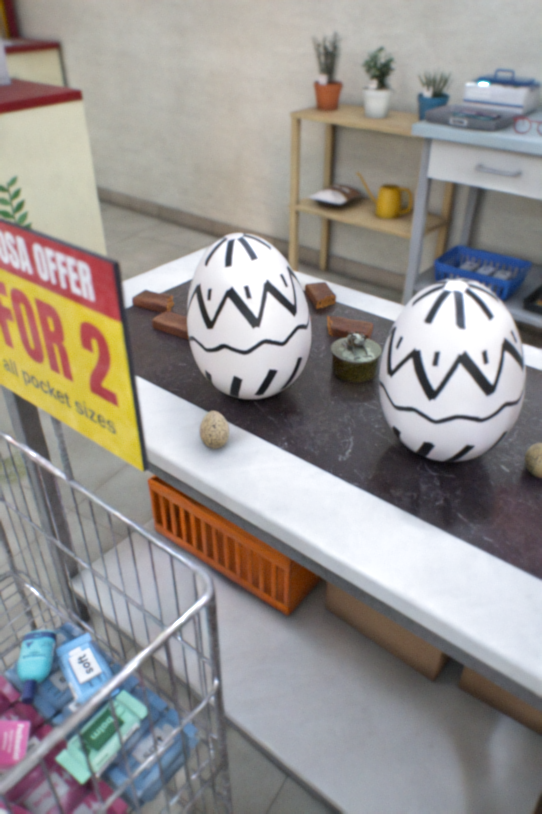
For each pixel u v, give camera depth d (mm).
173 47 3264
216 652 703
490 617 640
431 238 2826
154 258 3396
